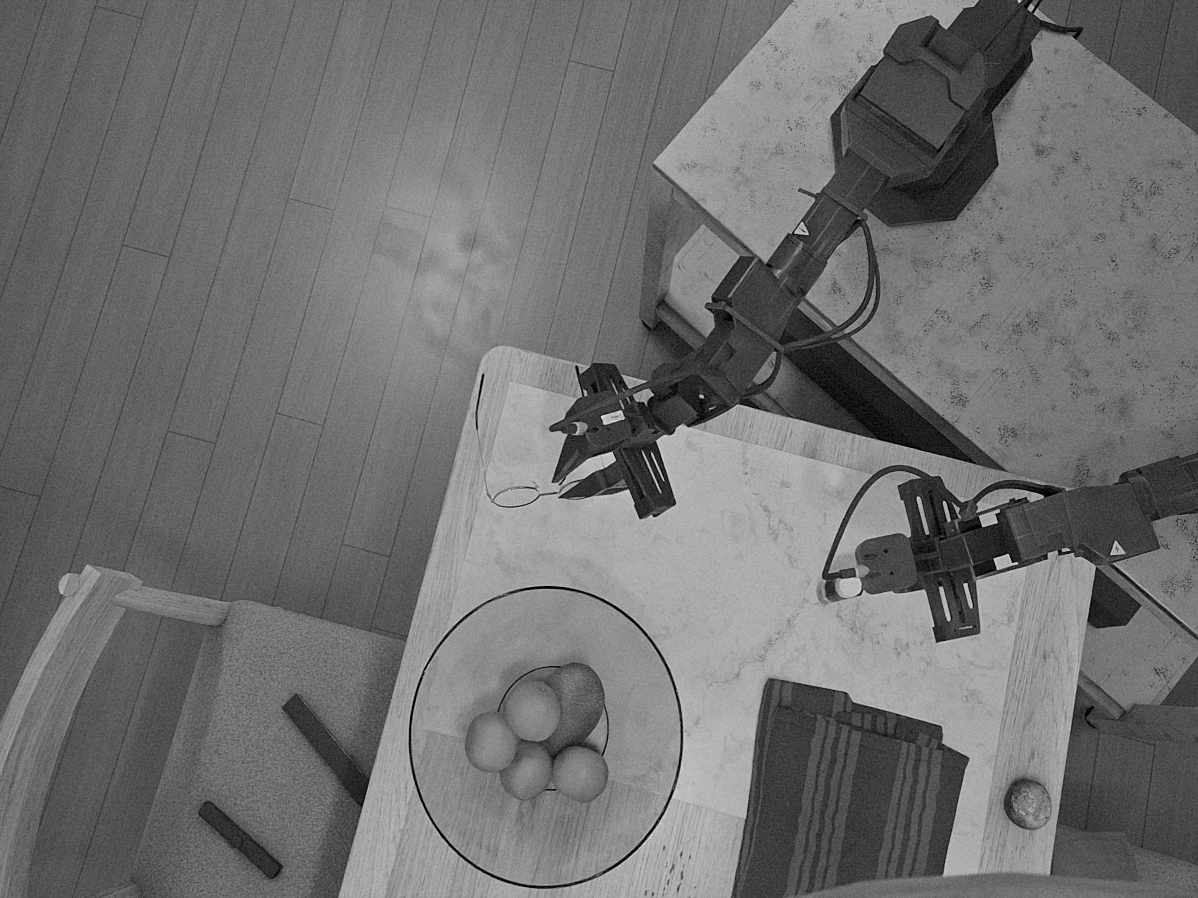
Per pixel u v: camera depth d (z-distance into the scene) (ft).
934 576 3.488
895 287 4.590
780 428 4.264
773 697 4.066
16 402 6.690
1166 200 4.636
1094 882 0.708
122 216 6.883
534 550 4.193
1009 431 4.481
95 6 7.119
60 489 6.598
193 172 6.927
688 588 4.161
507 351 4.331
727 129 4.719
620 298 6.756
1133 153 4.673
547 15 7.079
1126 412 4.488
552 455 4.255
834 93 4.739
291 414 6.658
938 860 3.933
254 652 4.973
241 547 6.525
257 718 4.924
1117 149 4.677
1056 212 4.635
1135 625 5.900
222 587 6.486
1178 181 4.649
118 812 6.281
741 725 4.073
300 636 4.994
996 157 4.648
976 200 4.649
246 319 6.763
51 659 3.956
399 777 4.061
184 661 6.417
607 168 6.900
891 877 3.951
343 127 6.967
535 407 4.288
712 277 6.258
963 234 4.625
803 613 4.140
